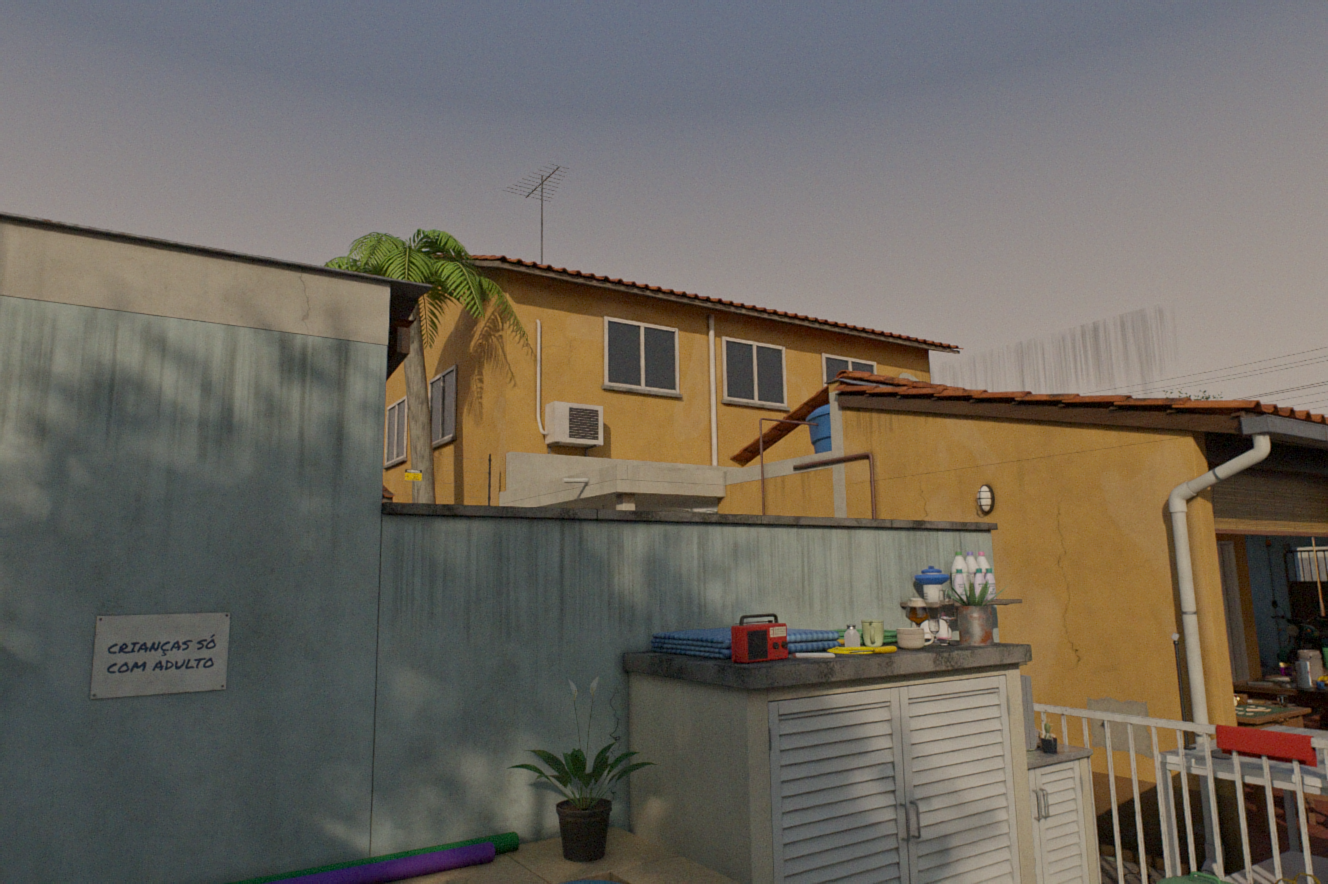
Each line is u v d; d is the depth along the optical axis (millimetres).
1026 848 3525
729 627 3769
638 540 3645
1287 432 4858
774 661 3059
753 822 2826
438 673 3118
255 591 2835
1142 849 4049
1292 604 15516
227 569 2800
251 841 2730
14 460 2540
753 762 2860
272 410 2940
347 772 2909
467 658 3183
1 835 2407
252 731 2774
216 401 2851
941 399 6750
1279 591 15766
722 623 3817
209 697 2723
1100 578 5585
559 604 3410
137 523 2684
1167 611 5220
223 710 2739
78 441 2631
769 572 3999
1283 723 6205
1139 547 5389
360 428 3090
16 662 2477
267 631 2838
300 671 2874
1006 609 6149
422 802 3026
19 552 2516
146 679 2637
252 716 2780
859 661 3095
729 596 3858
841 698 3109
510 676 3261
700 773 3068
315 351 3044
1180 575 5090
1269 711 6242
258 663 2810
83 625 2574
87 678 2561
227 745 2732
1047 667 5852
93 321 2696
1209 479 4994
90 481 2633
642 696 3428
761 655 3035
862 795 3102
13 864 2412
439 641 3136
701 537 3821
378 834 2934
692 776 3107
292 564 2907
